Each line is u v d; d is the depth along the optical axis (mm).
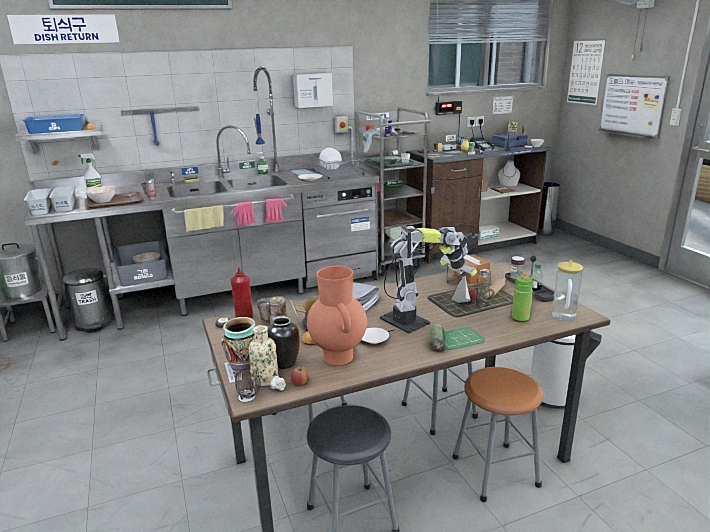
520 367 3308
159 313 4112
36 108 3761
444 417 2882
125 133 4025
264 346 1829
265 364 1841
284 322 2001
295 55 4293
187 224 3729
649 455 2581
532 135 5432
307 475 2515
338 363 1978
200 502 2381
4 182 3848
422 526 2233
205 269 3955
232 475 2527
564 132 5434
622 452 2605
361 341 2144
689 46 4091
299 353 2072
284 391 1844
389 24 4501
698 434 2709
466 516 2275
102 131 3964
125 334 3819
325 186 4078
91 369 3406
